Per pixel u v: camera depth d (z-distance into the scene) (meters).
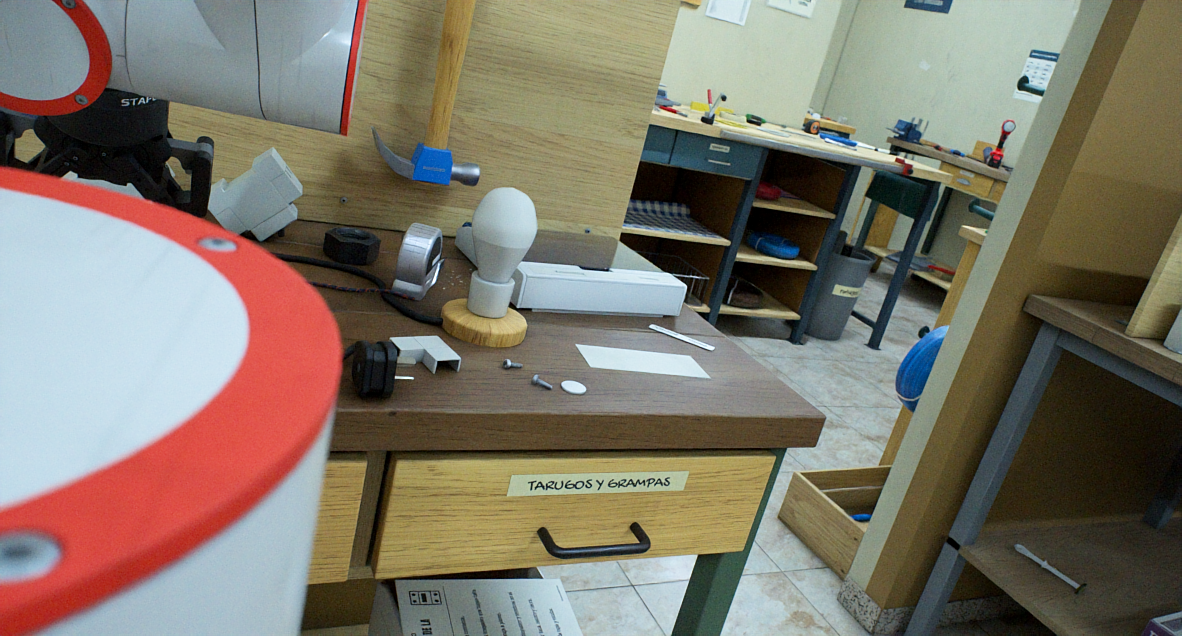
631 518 0.736
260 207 0.834
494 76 0.969
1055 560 1.832
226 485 0.074
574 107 1.023
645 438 0.701
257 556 0.081
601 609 1.781
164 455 0.076
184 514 0.069
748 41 3.783
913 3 6.085
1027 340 1.728
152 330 0.097
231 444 0.080
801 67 3.950
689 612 0.873
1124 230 1.713
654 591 1.882
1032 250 1.637
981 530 1.938
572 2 0.971
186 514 0.069
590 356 0.775
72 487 0.069
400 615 0.941
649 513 0.743
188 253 0.122
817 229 3.735
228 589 0.077
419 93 0.942
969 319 1.752
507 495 0.671
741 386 0.798
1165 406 2.049
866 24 6.492
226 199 0.822
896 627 1.946
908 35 6.109
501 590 1.021
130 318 0.099
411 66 0.927
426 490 0.638
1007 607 2.115
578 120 1.032
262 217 0.838
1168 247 1.462
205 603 0.074
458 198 1.009
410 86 0.935
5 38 0.373
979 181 4.717
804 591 2.022
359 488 0.614
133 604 0.065
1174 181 1.716
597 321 0.870
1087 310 1.648
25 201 0.126
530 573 1.096
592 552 0.686
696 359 0.836
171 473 0.074
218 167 0.889
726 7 3.669
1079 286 1.726
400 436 0.606
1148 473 2.145
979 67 5.549
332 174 0.939
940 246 5.725
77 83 0.392
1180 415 2.095
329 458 0.599
